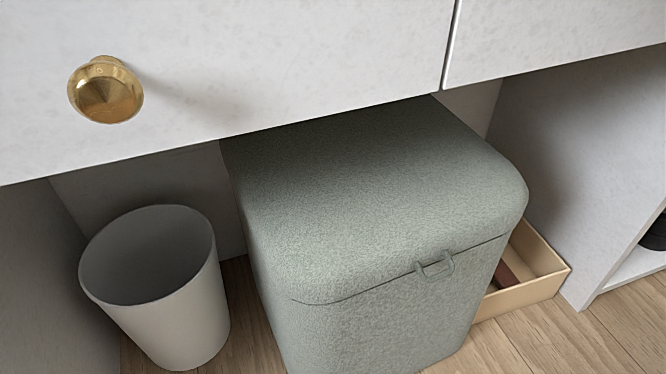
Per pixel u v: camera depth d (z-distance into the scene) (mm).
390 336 605
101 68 201
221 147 618
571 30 329
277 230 478
